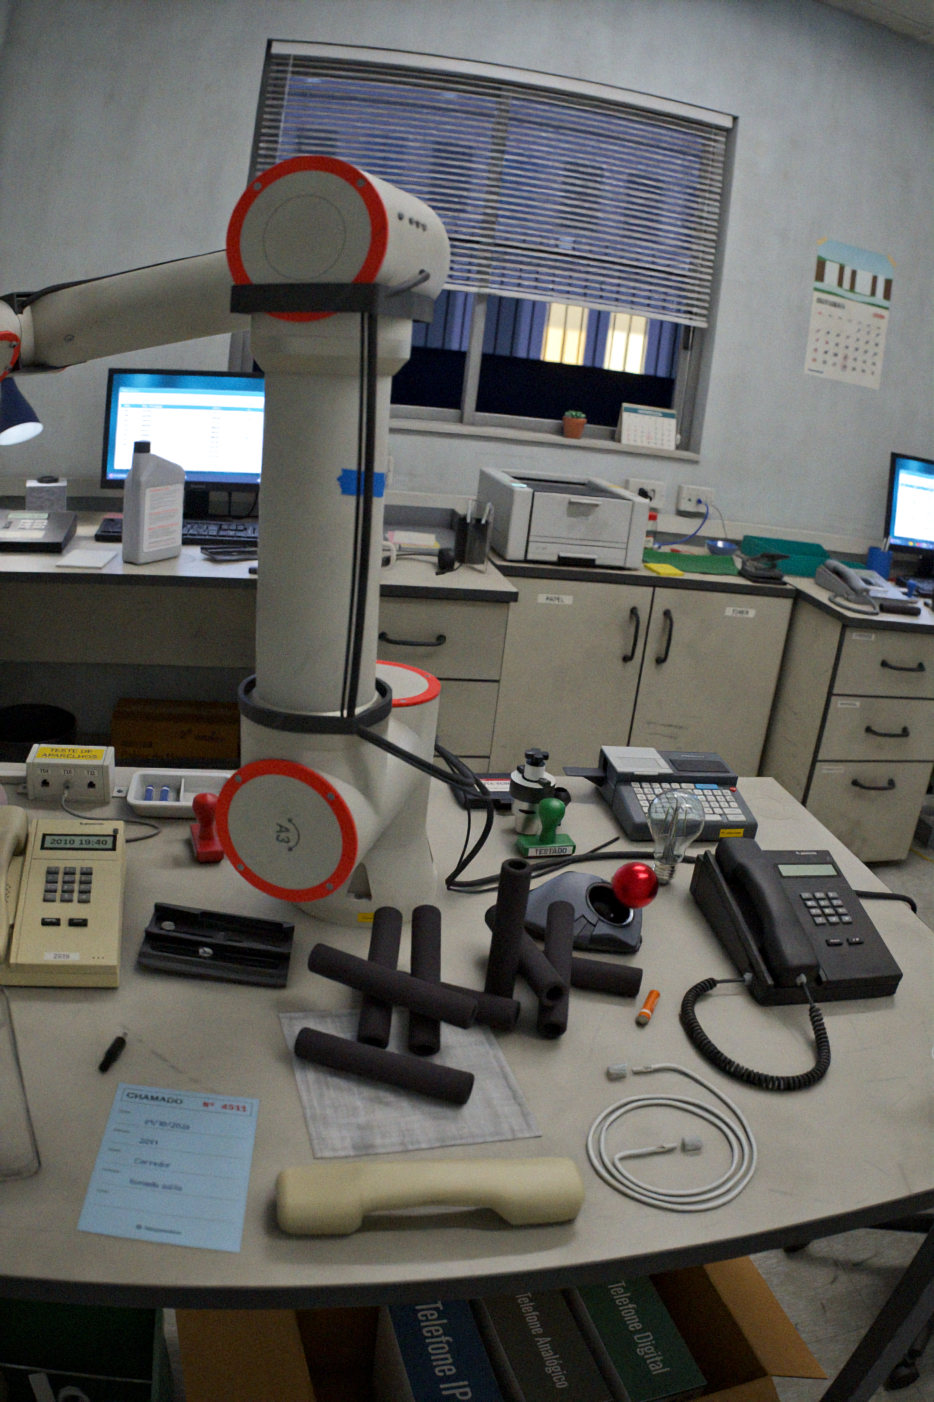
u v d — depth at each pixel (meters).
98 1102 0.650
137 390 2.391
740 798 1.203
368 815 0.764
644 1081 0.749
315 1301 0.534
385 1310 1.025
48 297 0.856
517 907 0.786
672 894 1.037
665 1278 1.169
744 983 0.889
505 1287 0.561
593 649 2.583
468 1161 0.603
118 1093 0.662
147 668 2.855
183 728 2.722
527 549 2.476
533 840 1.087
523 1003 0.836
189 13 2.205
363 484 0.645
